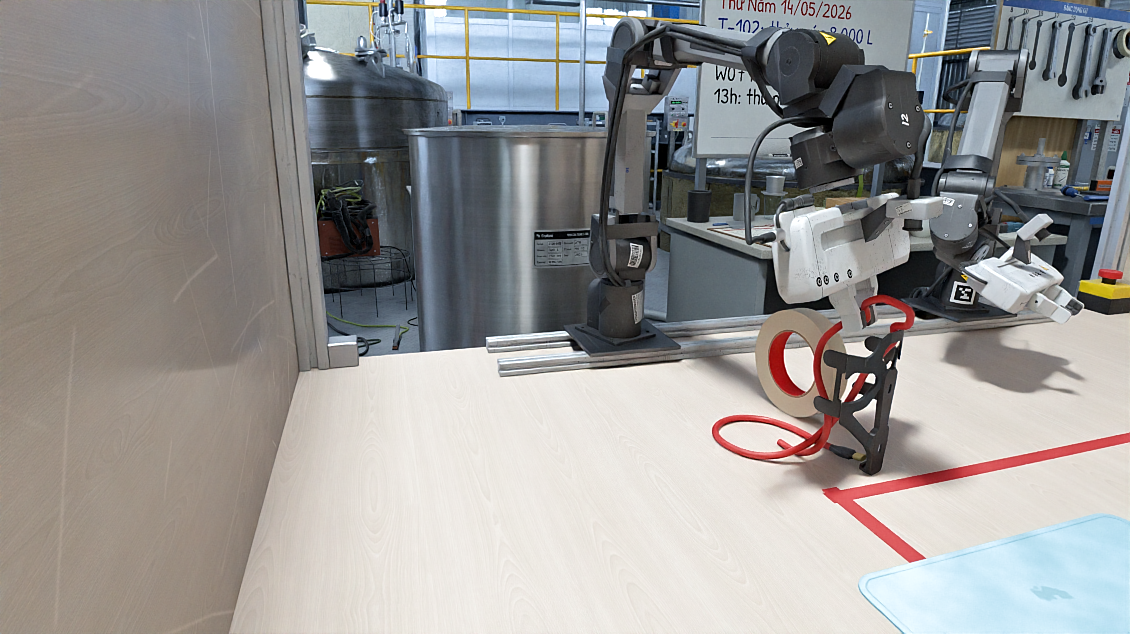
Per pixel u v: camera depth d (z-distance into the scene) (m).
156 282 0.350
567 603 0.467
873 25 2.346
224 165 0.530
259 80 0.722
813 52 0.565
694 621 0.450
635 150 0.882
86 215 0.269
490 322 1.747
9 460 0.199
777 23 2.238
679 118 7.737
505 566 0.506
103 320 0.279
